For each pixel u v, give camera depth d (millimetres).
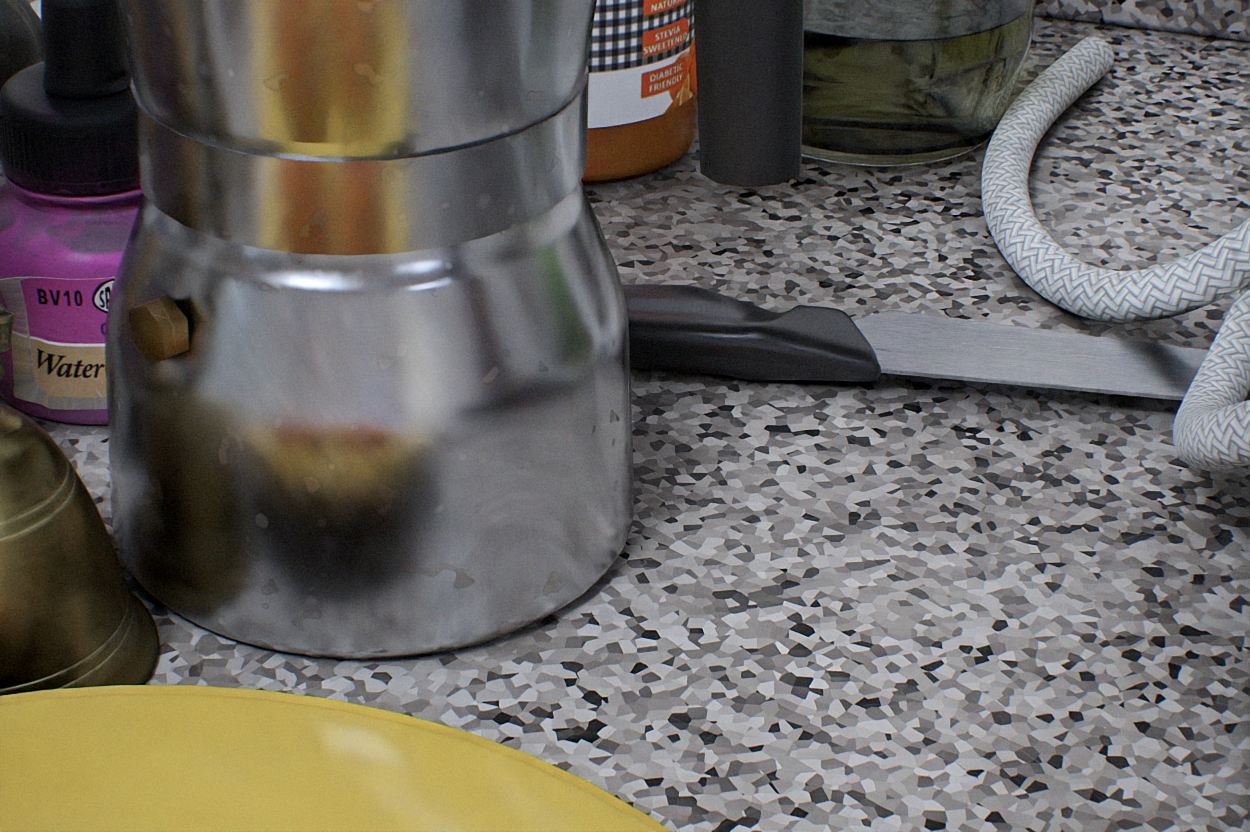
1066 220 589
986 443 497
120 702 386
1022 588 452
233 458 412
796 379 513
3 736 379
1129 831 392
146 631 430
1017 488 482
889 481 484
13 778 372
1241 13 691
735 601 447
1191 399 474
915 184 604
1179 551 464
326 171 392
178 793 372
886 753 409
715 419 503
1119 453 495
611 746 409
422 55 383
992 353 515
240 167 395
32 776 373
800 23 356
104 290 480
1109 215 592
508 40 390
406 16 379
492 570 425
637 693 422
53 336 485
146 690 388
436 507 415
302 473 410
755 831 391
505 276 412
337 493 411
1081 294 534
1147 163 619
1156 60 681
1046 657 433
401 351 405
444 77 387
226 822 368
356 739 381
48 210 482
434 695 420
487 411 412
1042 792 400
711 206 591
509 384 414
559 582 436
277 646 426
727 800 398
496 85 393
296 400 406
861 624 441
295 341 404
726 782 402
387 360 405
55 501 404
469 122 394
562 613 443
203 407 412
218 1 379
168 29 389
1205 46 692
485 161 399
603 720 415
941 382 519
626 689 423
